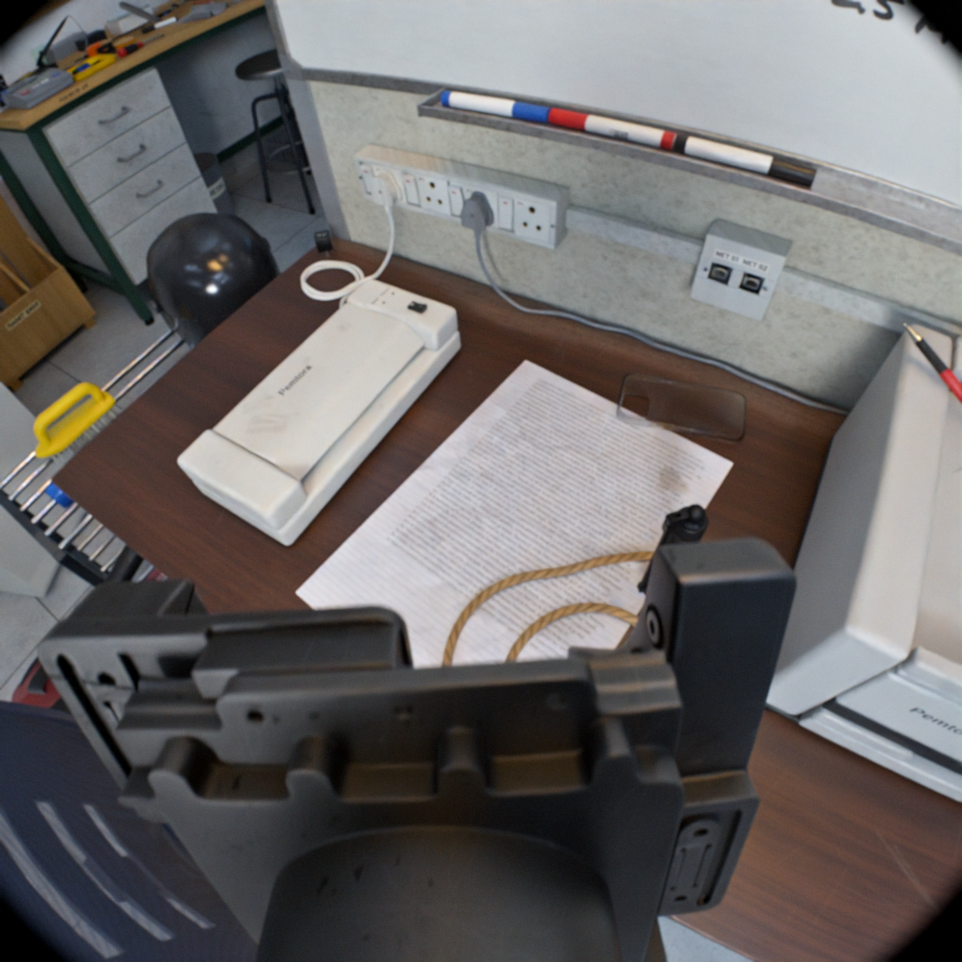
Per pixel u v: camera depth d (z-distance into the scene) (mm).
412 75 638
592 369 735
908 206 453
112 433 734
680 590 86
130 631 81
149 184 1800
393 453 679
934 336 468
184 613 93
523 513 618
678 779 72
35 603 1420
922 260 499
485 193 687
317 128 795
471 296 838
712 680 94
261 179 2656
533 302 820
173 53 1664
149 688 81
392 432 698
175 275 885
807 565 495
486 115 589
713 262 617
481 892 66
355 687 69
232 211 2416
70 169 1550
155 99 1677
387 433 698
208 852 77
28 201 1880
